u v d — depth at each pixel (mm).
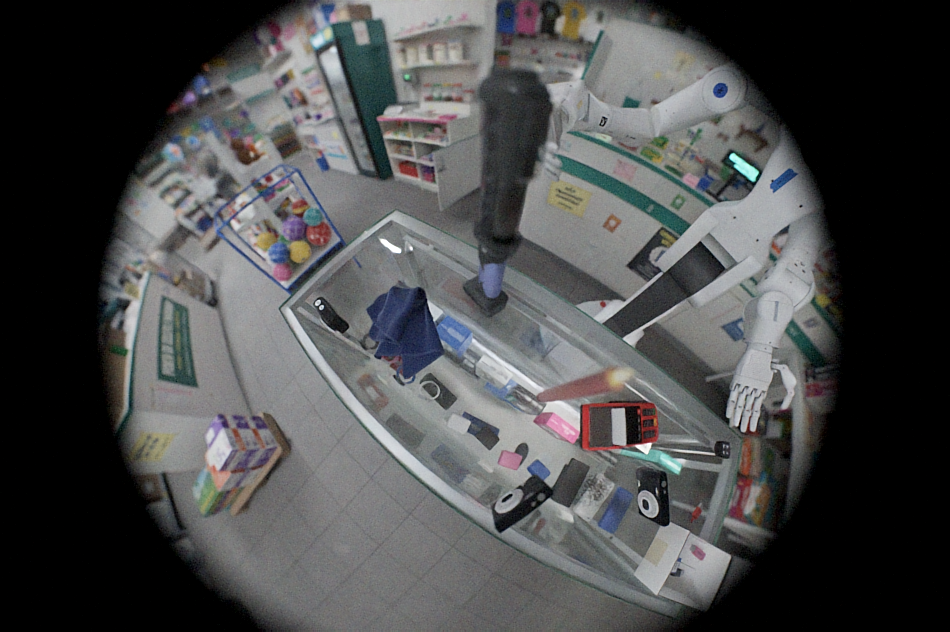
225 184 803
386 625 561
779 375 683
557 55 2296
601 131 347
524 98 89
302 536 793
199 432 693
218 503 613
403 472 1054
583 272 1597
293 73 1711
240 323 1490
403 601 661
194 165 1514
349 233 1956
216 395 921
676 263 421
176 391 622
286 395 1222
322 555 753
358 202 2233
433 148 1973
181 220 2307
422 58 1091
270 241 1098
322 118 2162
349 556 777
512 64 2963
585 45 1866
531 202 1404
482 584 737
